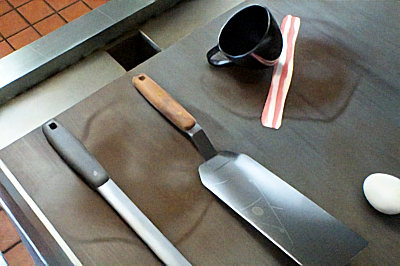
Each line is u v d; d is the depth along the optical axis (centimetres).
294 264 47.2
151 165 53.5
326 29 65.2
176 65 61.6
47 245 51.0
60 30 64.2
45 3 203.0
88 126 56.4
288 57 62.1
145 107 57.9
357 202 50.9
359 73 60.8
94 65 65.2
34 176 52.7
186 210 50.4
